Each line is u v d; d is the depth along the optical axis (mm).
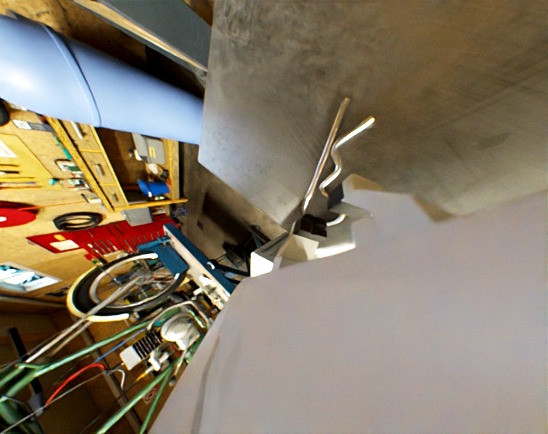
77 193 1689
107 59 673
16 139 1129
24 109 1013
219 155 134
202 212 2155
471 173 56
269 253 298
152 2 114
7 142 1116
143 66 1224
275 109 87
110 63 676
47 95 597
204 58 158
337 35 59
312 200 100
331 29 60
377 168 72
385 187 73
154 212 2697
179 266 1107
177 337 791
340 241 102
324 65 66
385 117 62
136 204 1754
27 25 517
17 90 561
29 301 2570
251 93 91
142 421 2820
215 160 141
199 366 66
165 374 715
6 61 503
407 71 54
